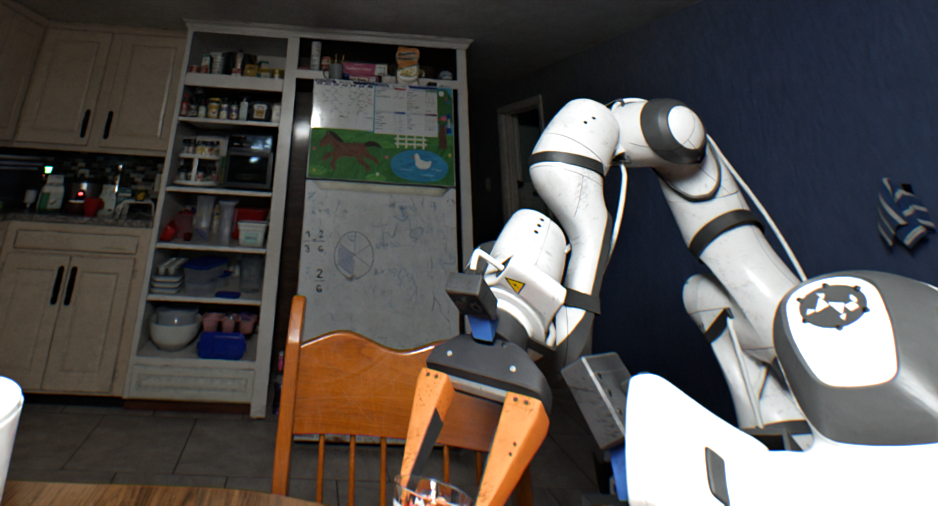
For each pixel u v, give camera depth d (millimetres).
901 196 1388
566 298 634
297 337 833
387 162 2592
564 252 624
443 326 2337
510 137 4428
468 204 2796
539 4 2442
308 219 2466
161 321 2657
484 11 2594
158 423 2294
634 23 2632
